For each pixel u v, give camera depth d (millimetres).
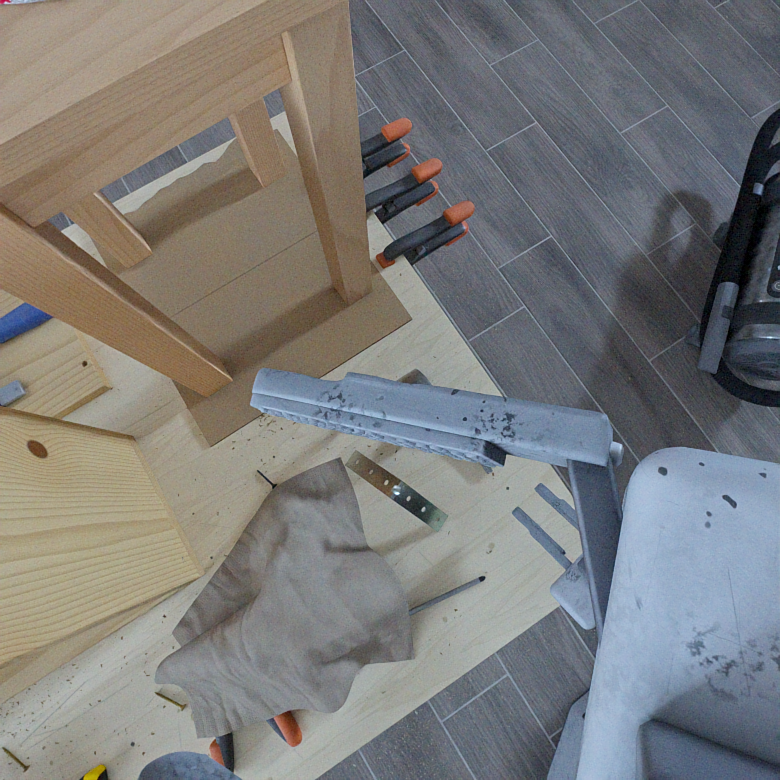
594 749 72
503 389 1166
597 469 93
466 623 572
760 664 64
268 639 466
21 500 363
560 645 1045
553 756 964
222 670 480
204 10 216
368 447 616
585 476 94
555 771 919
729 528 70
